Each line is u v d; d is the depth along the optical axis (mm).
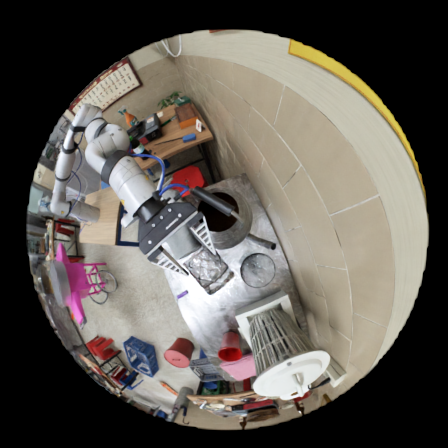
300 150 173
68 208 295
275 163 268
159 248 233
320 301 269
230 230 327
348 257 151
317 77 52
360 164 84
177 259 418
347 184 116
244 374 339
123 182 168
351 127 68
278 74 93
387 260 73
